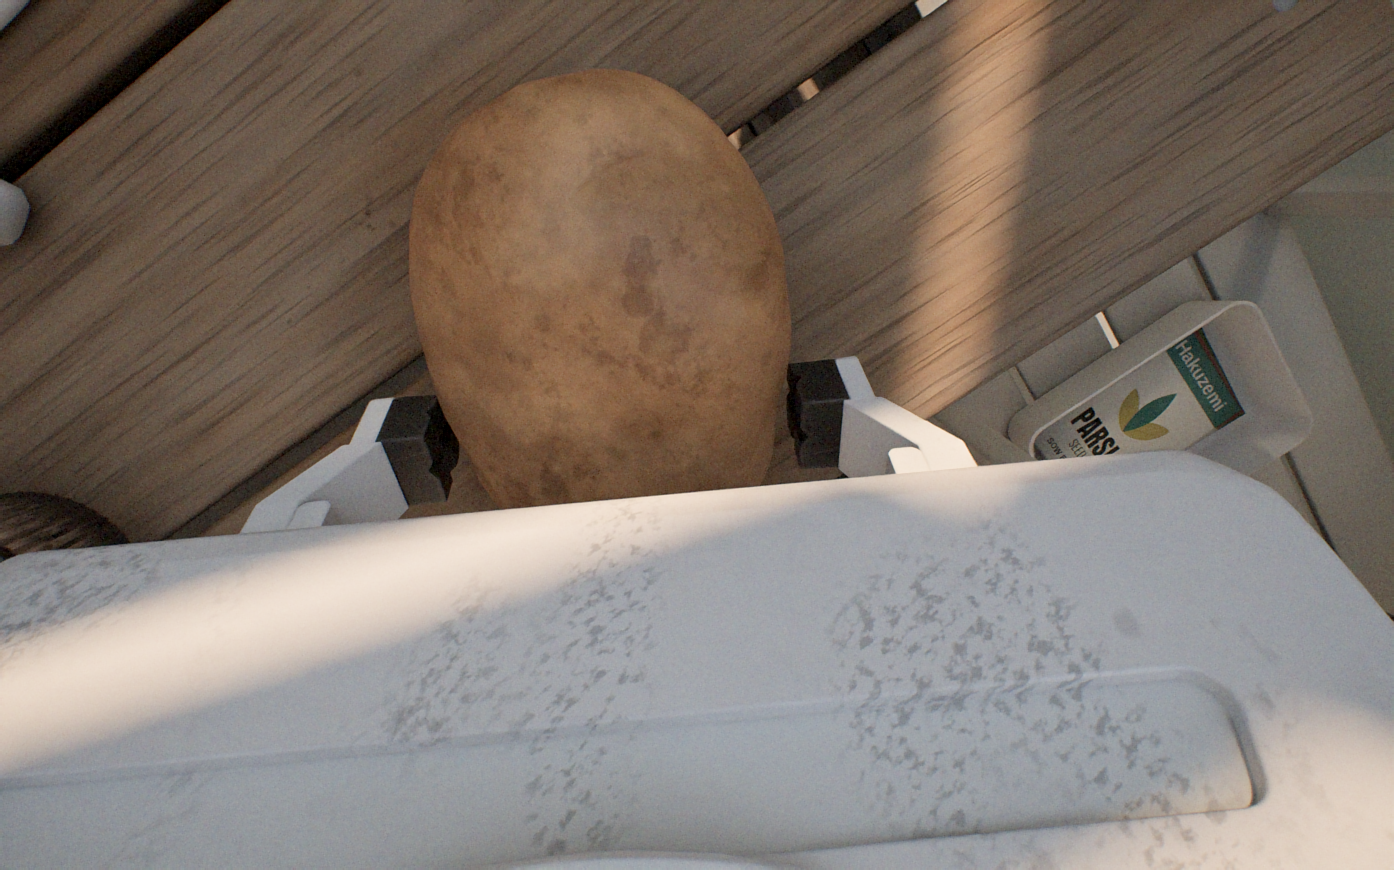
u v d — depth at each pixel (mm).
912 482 113
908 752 83
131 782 86
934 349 192
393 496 150
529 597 100
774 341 137
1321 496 506
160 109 170
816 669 89
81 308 183
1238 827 72
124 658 96
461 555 106
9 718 91
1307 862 69
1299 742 78
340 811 82
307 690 91
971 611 94
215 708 90
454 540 109
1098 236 185
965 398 479
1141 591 94
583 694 88
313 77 169
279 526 125
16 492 194
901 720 86
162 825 82
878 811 78
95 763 85
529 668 91
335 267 182
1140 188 182
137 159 173
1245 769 79
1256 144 179
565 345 122
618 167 118
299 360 188
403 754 86
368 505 144
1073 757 81
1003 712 85
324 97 171
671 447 135
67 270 180
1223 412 469
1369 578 526
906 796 79
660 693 88
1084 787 78
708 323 124
